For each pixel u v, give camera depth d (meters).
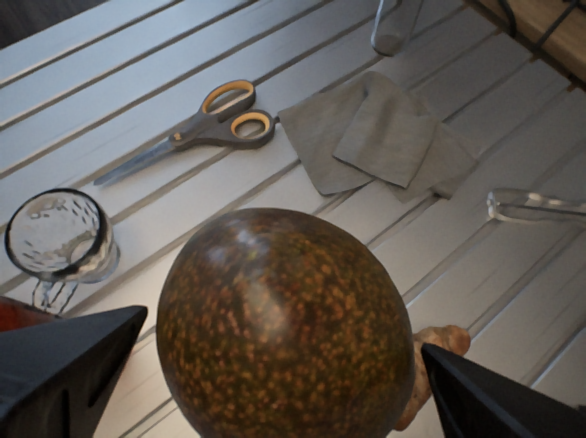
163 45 0.493
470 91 0.472
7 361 0.066
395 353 0.097
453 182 0.413
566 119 0.459
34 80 0.459
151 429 0.317
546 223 0.403
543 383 0.340
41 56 0.475
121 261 0.373
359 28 0.510
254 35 0.499
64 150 0.421
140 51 0.482
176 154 0.423
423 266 0.380
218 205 0.400
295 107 0.442
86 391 0.076
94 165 0.415
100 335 0.084
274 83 0.468
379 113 0.413
